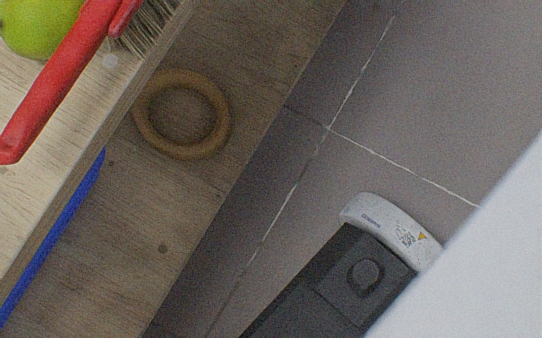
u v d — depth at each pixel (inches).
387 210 50.33
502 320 2.77
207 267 57.05
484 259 3.04
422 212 58.01
